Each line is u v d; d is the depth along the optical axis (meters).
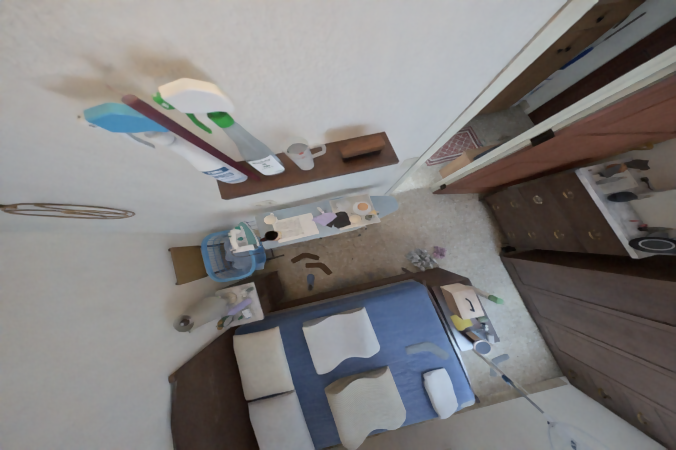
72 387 0.547
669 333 0.853
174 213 0.714
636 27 1.228
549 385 1.504
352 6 0.188
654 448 1.049
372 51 0.241
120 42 0.176
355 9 0.191
